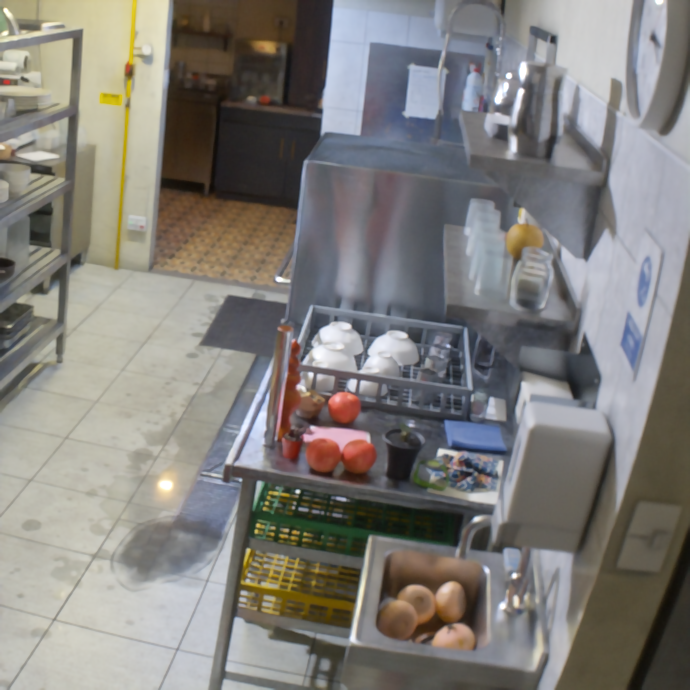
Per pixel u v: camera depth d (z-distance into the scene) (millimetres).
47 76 6393
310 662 2799
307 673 2748
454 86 5574
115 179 6400
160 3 6044
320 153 3206
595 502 1465
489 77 5384
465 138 2153
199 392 4725
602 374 1608
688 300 1219
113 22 6169
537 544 1509
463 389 2503
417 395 2616
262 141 8254
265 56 8272
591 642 1367
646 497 1293
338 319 3148
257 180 8342
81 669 2748
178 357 5132
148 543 3441
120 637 2909
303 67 8246
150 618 3011
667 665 1384
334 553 2270
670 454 1269
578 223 1931
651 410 1267
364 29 5676
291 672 2754
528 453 1477
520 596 1654
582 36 2301
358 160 3133
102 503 3698
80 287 6116
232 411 4553
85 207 6350
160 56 6120
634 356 1393
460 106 5588
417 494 2115
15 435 4197
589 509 1461
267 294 6175
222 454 4141
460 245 2440
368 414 2559
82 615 3011
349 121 5829
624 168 1672
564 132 2318
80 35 4552
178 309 5833
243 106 8221
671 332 1236
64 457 4036
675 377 1246
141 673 2742
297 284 3168
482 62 5487
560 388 1820
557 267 2224
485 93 5016
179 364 5044
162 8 6047
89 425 4331
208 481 3901
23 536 3443
